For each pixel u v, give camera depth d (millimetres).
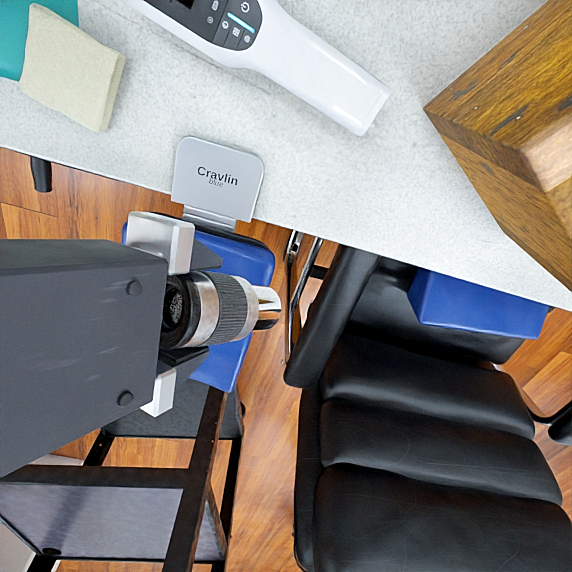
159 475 919
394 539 498
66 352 106
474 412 707
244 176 359
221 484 2254
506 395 750
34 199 1163
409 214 390
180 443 1989
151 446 2016
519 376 1605
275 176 369
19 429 100
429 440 635
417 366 737
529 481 641
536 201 213
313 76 265
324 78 265
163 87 323
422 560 493
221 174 358
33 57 291
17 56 310
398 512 524
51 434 110
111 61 296
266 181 372
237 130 344
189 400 1452
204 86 322
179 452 2045
